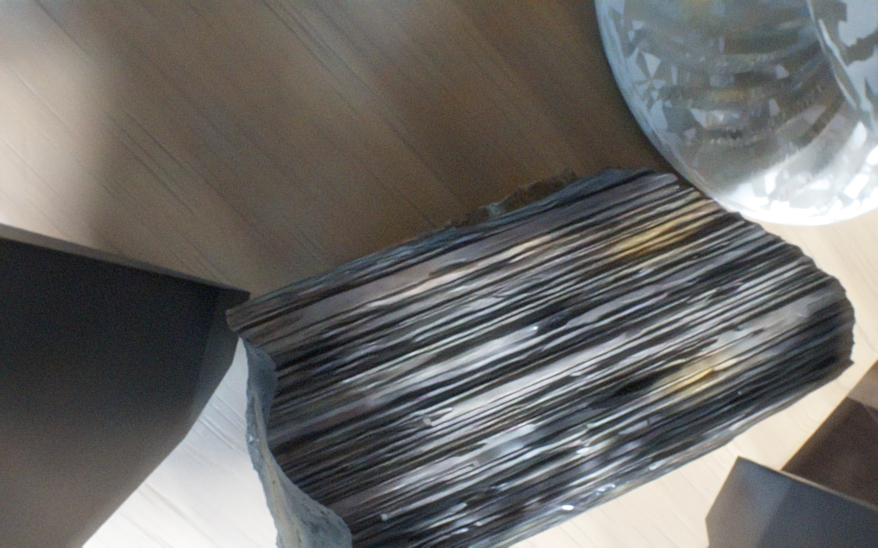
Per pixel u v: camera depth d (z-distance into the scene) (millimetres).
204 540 117
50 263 52
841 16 66
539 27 114
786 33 110
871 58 64
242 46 106
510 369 76
